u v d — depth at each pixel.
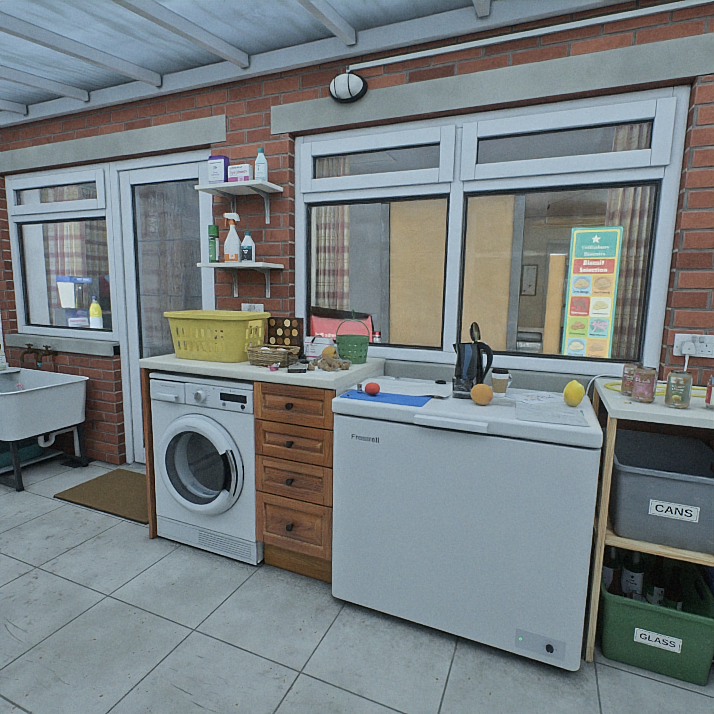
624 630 1.512
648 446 1.791
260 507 1.936
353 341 2.040
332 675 1.465
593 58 1.762
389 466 1.612
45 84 2.528
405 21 1.980
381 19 2.073
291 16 1.964
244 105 2.404
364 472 1.655
